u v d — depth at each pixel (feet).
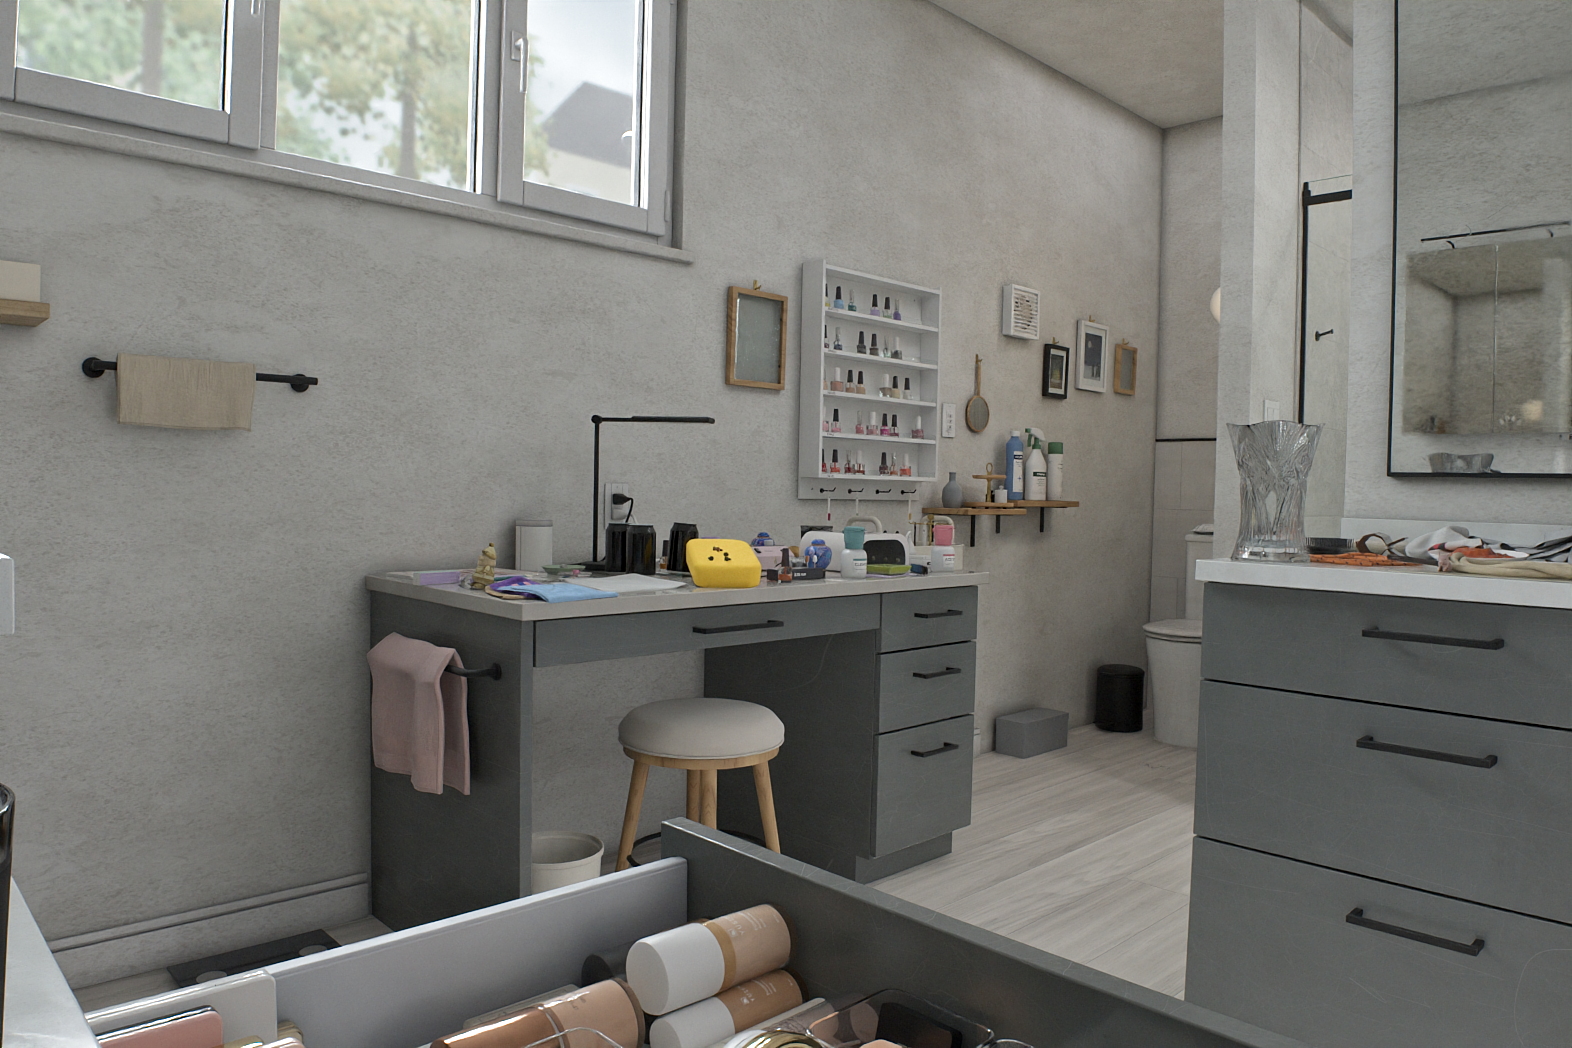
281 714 7.041
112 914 6.348
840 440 10.696
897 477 10.954
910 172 11.360
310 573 7.146
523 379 8.227
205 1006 1.545
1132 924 7.641
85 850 6.238
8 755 5.946
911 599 8.323
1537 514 5.826
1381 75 6.378
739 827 9.277
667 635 6.657
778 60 9.960
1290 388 10.972
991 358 12.510
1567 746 4.073
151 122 6.401
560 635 6.114
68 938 6.156
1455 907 4.362
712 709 7.367
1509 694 4.223
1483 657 4.292
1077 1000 1.645
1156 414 15.432
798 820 8.746
